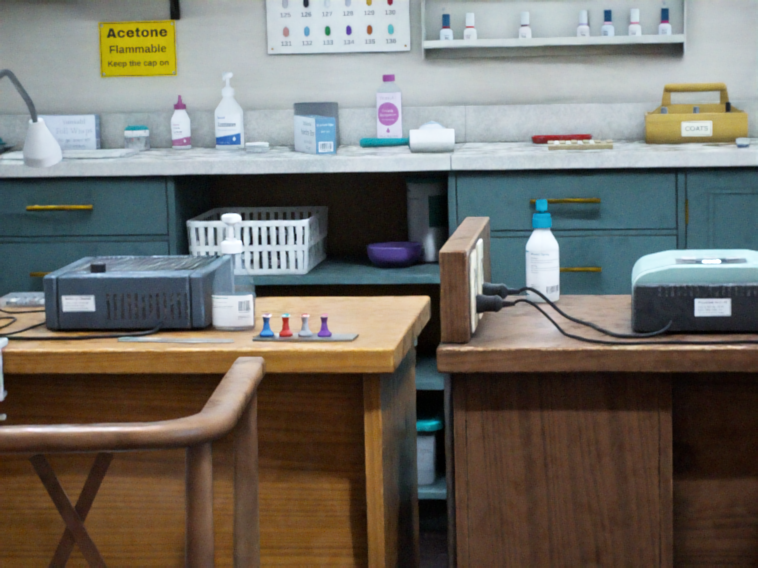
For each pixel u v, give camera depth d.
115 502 2.967
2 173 4.632
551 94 4.872
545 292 3.172
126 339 2.904
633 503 2.811
